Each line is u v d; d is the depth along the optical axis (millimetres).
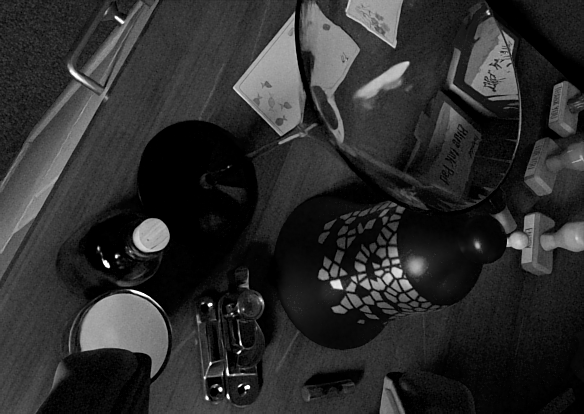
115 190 424
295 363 469
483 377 564
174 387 419
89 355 105
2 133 1273
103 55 847
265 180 486
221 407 433
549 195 662
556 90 687
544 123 681
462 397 105
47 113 1083
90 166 418
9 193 953
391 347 518
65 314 392
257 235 473
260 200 480
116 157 429
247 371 441
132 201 429
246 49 500
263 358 456
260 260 470
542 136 675
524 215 635
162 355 357
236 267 438
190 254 443
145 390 105
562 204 670
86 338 338
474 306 575
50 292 390
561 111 670
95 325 342
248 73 495
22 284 383
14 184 966
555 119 669
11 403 368
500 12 759
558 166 630
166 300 427
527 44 693
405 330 528
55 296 392
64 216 404
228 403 436
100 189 419
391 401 107
